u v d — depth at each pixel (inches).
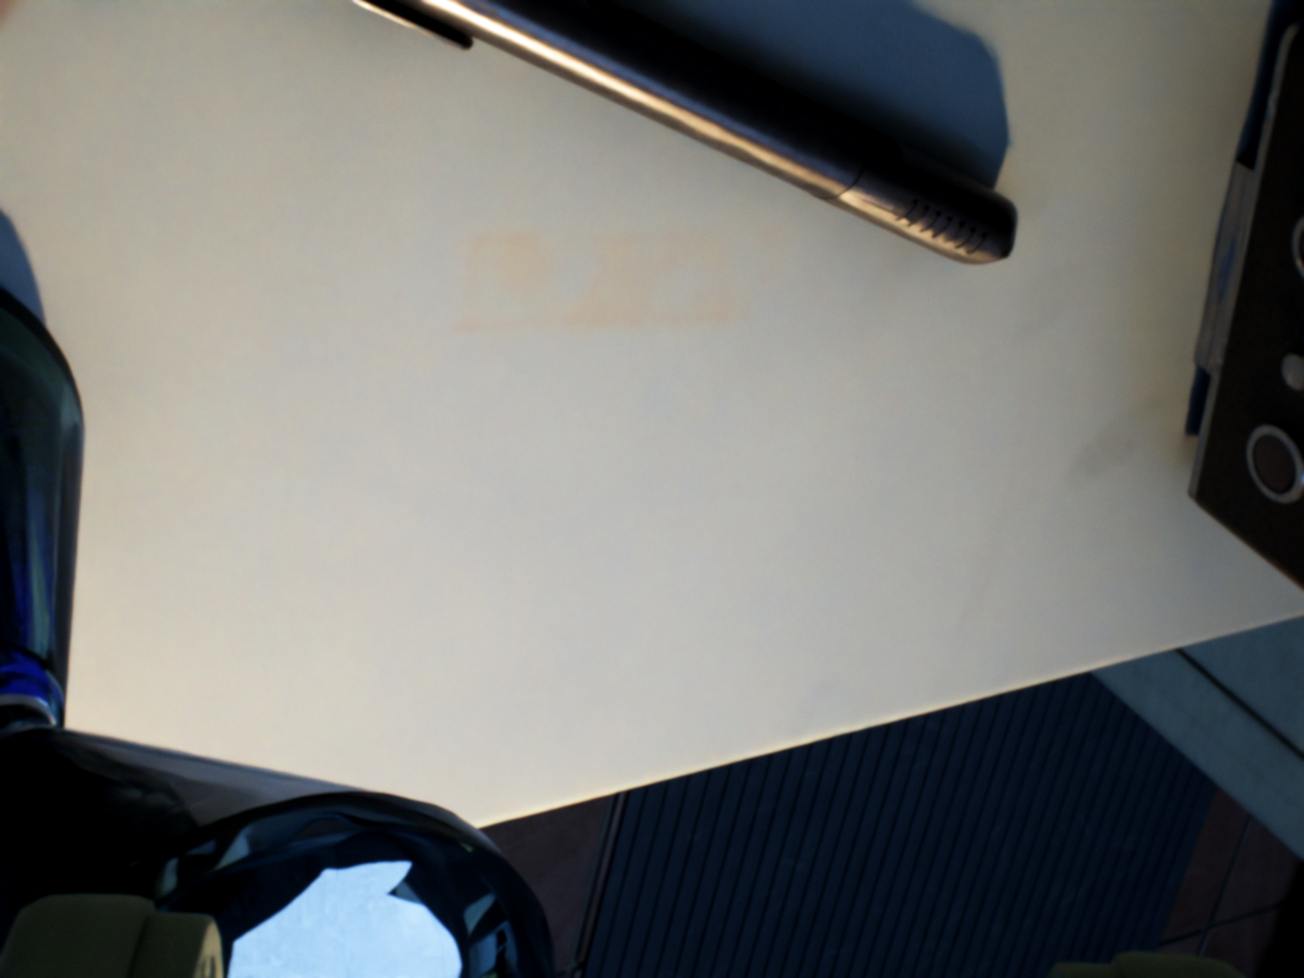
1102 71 16.44
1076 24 16.13
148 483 14.29
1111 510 18.58
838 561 17.40
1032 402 17.60
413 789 16.43
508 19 13.48
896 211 15.51
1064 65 16.24
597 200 14.91
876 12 15.28
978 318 16.95
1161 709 27.31
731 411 16.24
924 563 17.84
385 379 14.76
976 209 15.86
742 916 82.07
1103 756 87.62
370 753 16.10
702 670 17.24
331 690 15.69
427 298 14.64
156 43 13.03
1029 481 17.98
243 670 15.27
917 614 18.06
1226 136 17.30
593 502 16.02
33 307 13.40
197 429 14.28
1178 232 17.52
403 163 14.12
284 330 14.25
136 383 13.94
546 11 13.58
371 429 14.88
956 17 15.61
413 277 14.52
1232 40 16.89
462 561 15.72
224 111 13.41
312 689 15.61
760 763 78.97
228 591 14.93
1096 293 17.40
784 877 82.18
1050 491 18.14
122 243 13.48
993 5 15.71
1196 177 17.35
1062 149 16.59
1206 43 16.78
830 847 82.62
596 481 15.95
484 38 13.58
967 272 16.69
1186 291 17.85
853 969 86.22
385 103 13.88
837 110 15.49
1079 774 87.43
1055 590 18.70
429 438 15.13
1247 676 26.42
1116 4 16.22
